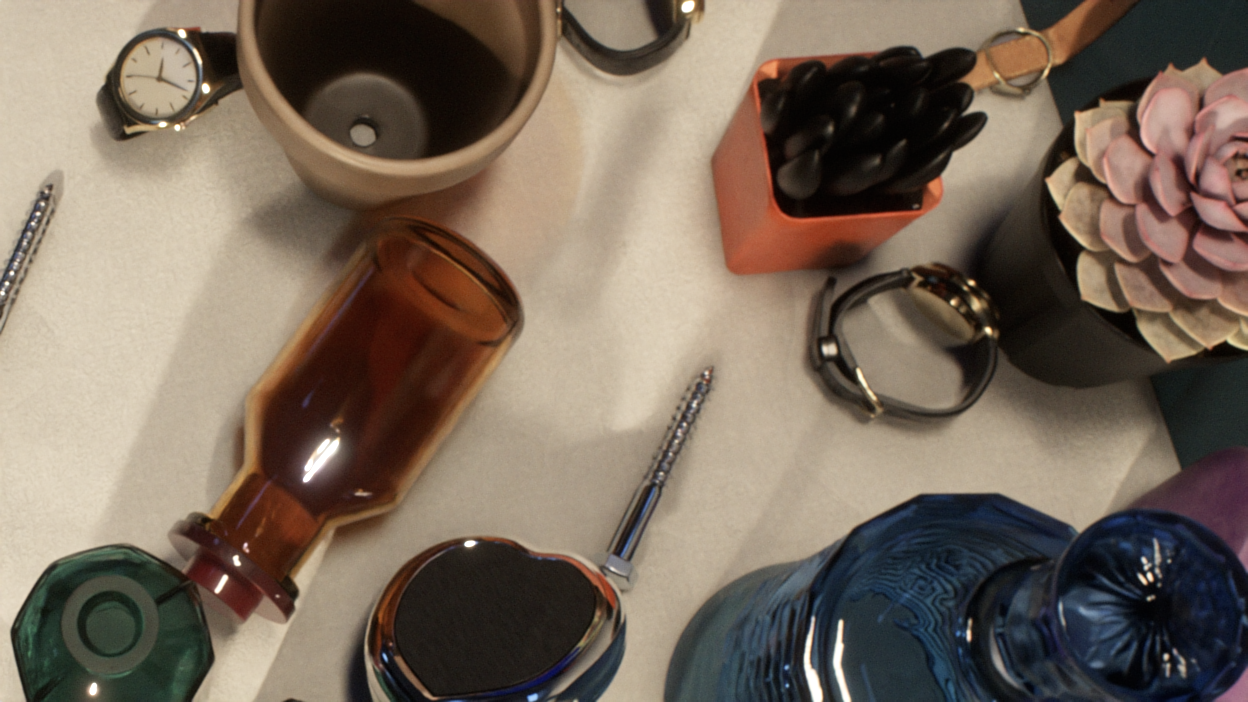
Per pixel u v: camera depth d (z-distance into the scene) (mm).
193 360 717
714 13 750
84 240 727
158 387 715
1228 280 619
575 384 717
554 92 742
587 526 705
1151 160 623
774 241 682
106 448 710
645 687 693
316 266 726
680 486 709
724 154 715
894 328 723
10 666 693
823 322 703
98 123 737
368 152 729
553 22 641
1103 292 623
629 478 709
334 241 728
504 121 634
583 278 726
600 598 640
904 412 697
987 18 751
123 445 710
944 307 695
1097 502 710
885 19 750
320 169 645
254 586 640
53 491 706
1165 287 619
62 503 705
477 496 707
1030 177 737
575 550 703
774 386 717
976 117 634
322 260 726
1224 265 602
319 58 723
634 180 734
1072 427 716
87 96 740
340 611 697
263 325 720
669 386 717
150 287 723
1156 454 714
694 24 749
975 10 752
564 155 736
